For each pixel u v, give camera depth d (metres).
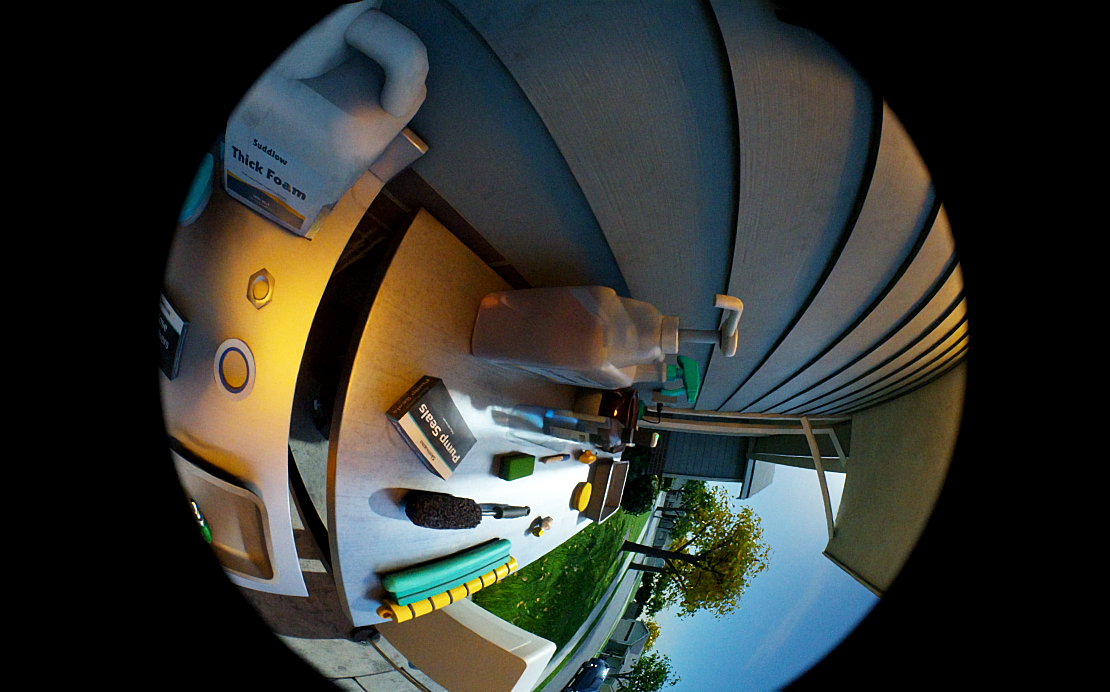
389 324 0.260
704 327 0.482
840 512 0.725
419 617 0.661
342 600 0.134
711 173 0.181
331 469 0.193
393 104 0.074
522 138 0.191
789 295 0.299
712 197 0.208
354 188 0.188
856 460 0.760
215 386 0.066
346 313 0.835
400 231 0.276
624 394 0.689
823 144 0.086
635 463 3.613
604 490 0.888
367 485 0.221
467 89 0.136
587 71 0.115
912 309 0.137
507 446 0.468
